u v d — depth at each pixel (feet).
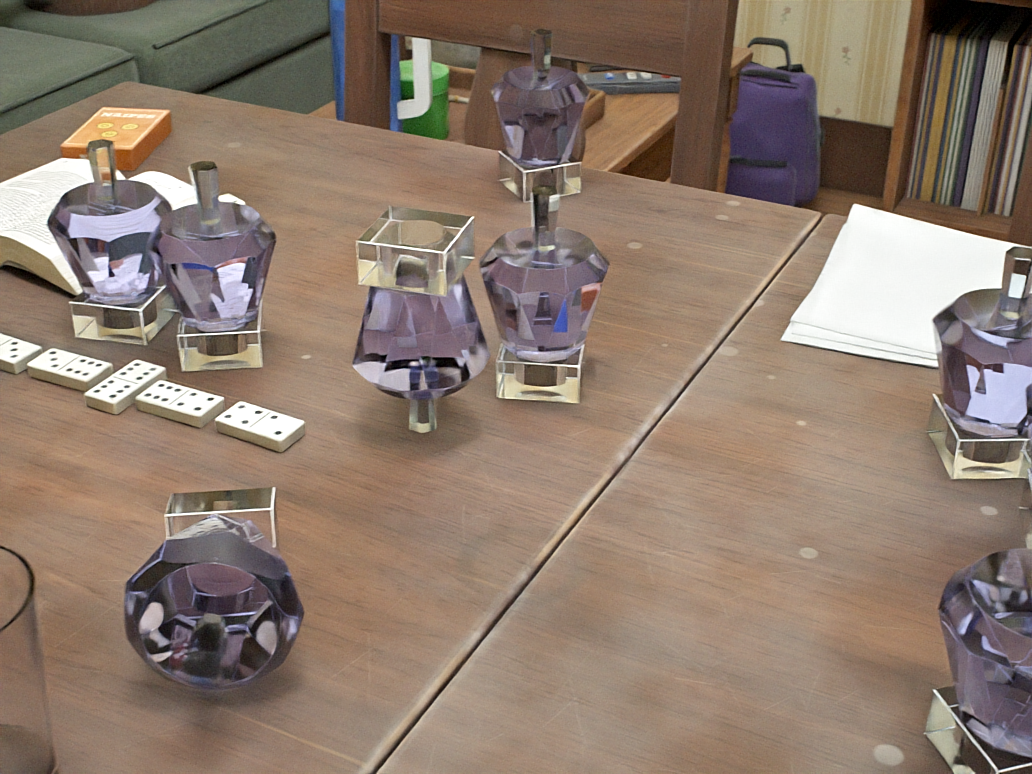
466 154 3.996
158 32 8.624
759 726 2.057
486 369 2.950
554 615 2.271
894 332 3.055
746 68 9.298
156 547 2.425
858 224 3.342
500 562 2.389
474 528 2.472
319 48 10.097
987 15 8.528
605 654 2.191
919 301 3.176
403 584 2.338
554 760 1.999
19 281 3.303
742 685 2.131
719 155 4.094
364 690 2.122
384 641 2.217
